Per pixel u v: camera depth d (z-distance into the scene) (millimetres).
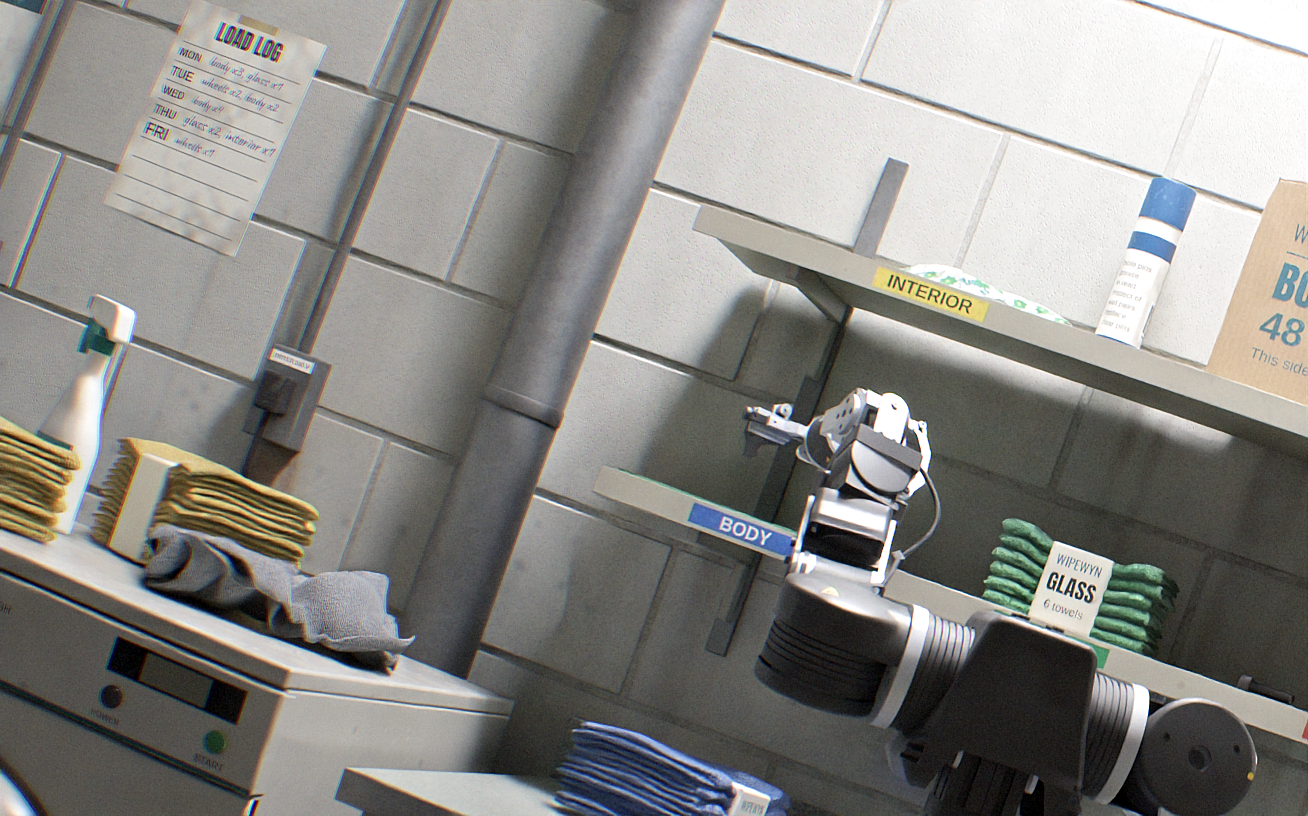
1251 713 2667
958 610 2684
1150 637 2815
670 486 2719
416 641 2879
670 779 2589
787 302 3035
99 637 2193
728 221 2738
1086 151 3052
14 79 3081
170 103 3078
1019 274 3034
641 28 2966
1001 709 1994
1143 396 2922
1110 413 3013
